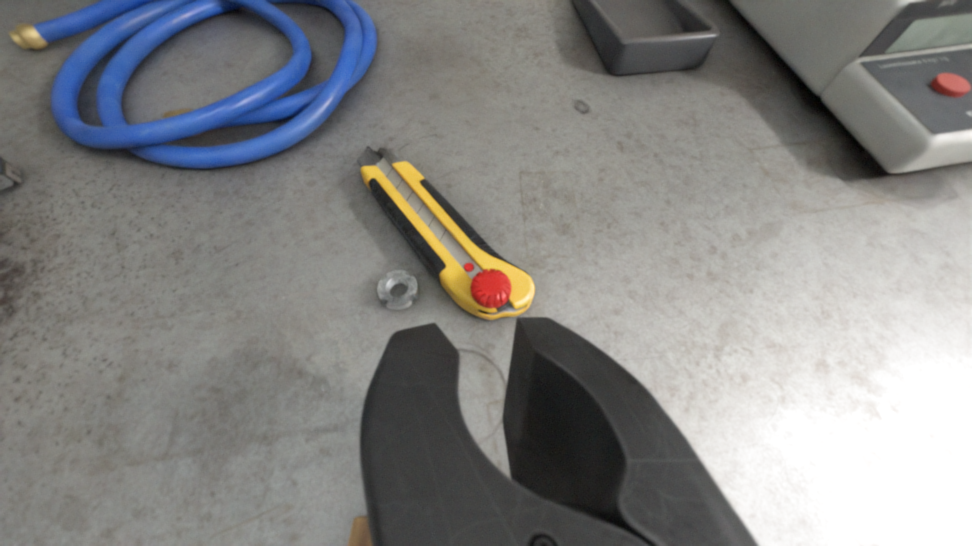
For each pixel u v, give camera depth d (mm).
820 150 322
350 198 294
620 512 75
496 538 69
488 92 353
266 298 254
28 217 283
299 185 299
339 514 197
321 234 278
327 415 220
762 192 300
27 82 354
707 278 264
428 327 134
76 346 237
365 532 178
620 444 88
